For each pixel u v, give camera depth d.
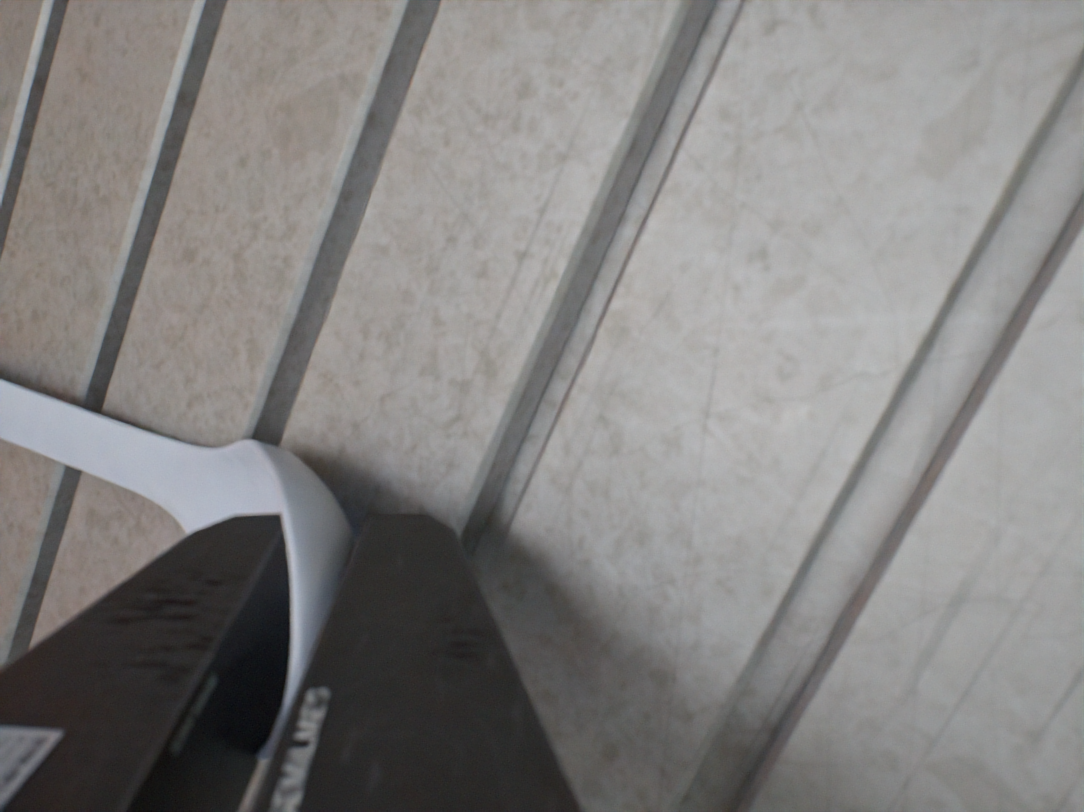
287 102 0.165
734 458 0.123
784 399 0.120
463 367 0.146
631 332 0.131
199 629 0.099
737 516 0.123
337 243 0.167
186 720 0.088
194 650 0.095
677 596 0.128
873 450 0.115
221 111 0.174
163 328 0.184
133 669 0.093
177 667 0.093
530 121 0.139
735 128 0.123
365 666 0.092
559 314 0.140
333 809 0.074
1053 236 0.114
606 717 0.134
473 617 0.101
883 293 0.113
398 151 0.152
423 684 0.090
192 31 0.180
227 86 0.173
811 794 0.118
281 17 0.166
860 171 0.114
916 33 0.111
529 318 0.139
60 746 0.082
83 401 0.200
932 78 0.110
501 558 0.143
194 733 0.089
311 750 0.081
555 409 0.151
